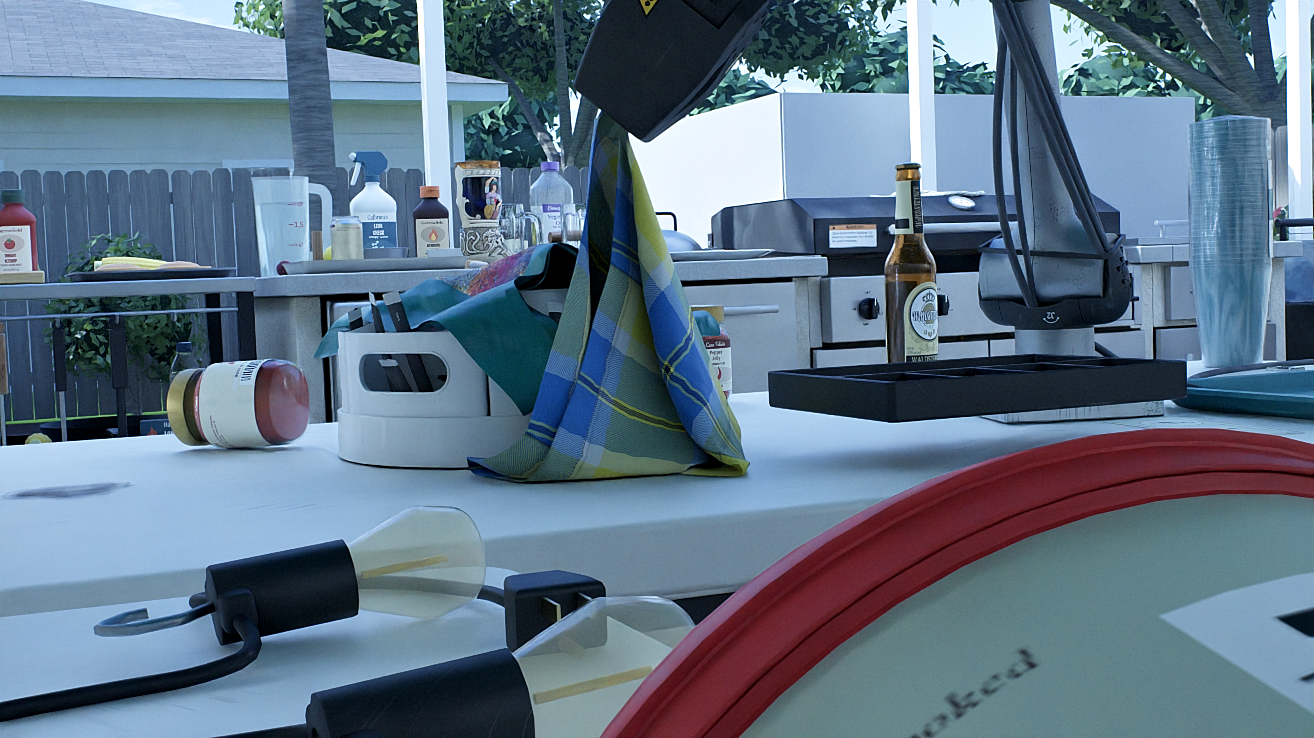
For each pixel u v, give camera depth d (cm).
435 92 375.4
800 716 10.6
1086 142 474.8
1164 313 373.9
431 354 117.2
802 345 334.7
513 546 78.7
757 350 328.0
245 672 52.3
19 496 102.2
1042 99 117.2
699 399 100.8
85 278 288.3
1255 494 11.8
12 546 81.3
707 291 322.8
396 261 299.6
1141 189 483.6
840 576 11.3
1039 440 112.1
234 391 124.4
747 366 327.2
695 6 101.4
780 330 330.0
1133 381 103.6
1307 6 485.0
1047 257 127.1
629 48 101.7
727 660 11.3
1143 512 11.4
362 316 116.5
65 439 279.2
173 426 126.8
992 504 11.4
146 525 87.0
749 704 10.9
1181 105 488.5
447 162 377.2
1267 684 8.9
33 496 101.9
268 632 56.2
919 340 148.4
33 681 52.2
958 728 9.6
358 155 349.4
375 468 110.4
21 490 105.4
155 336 1057.1
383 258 298.1
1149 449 12.2
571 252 113.4
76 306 1036.5
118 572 72.4
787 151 435.0
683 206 499.1
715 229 382.9
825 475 97.3
